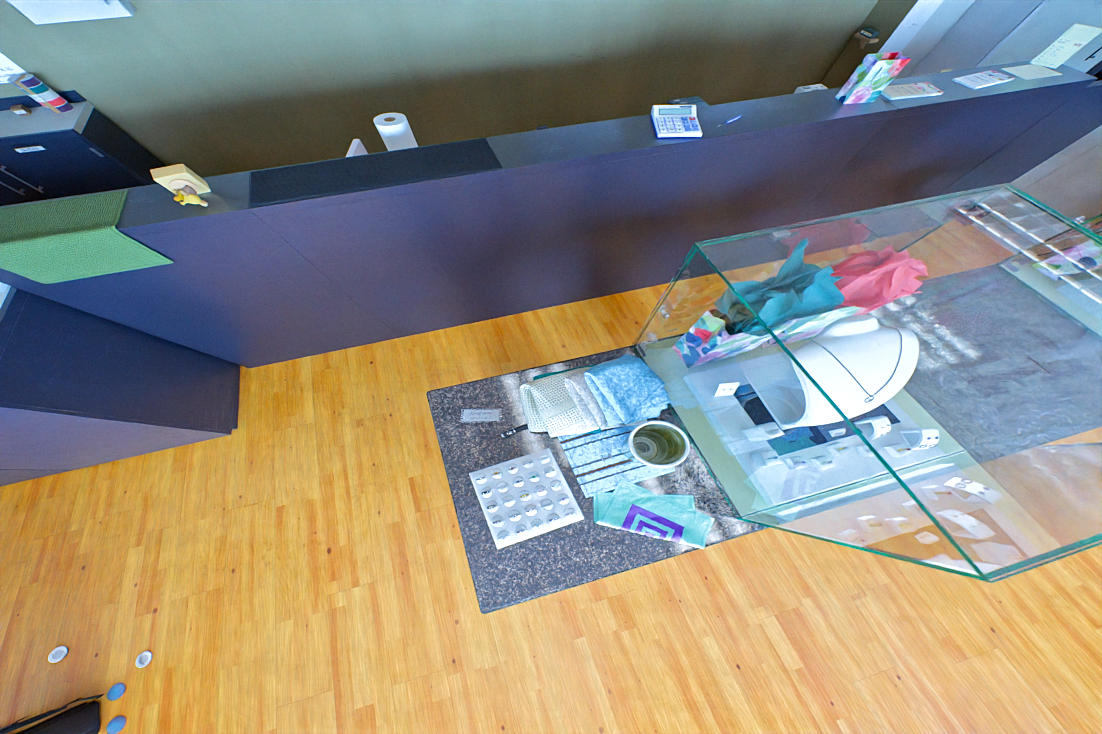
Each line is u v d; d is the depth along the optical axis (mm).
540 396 809
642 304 2121
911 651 1301
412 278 1518
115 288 1174
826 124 1267
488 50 1905
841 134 1335
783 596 1387
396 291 1578
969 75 1394
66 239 968
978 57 2156
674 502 755
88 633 1340
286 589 1408
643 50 2099
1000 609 1363
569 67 2087
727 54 2246
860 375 598
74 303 1191
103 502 1575
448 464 800
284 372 1901
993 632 1328
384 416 1772
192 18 1525
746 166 1372
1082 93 1460
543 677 1270
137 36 1535
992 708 1223
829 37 2306
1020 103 1421
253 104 1873
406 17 1695
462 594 1396
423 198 1138
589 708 1228
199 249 1111
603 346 1973
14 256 975
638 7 1889
